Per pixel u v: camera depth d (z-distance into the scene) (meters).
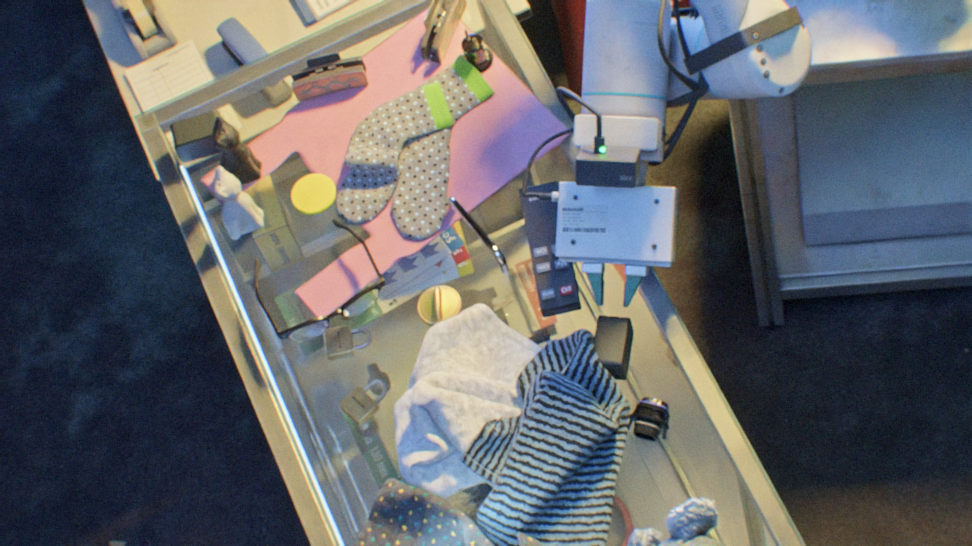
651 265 2.498
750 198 3.199
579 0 3.622
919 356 3.505
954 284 3.431
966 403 3.452
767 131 3.580
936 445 3.428
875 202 3.367
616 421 2.453
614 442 2.476
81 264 3.873
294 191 2.717
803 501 3.423
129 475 3.655
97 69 4.074
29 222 3.936
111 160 3.969
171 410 3.700
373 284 2.590
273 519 3.569
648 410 2.467
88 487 3.658
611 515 2.433
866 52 2.887
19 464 3.702
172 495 3.623
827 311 3.572
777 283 3.428
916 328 3.529
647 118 2.443
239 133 2.673
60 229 3.917
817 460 3.451
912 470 3.415
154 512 3.614
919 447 3.431
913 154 3.395
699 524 2.228
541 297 2.567
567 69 3.795
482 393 2.497
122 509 3.627
